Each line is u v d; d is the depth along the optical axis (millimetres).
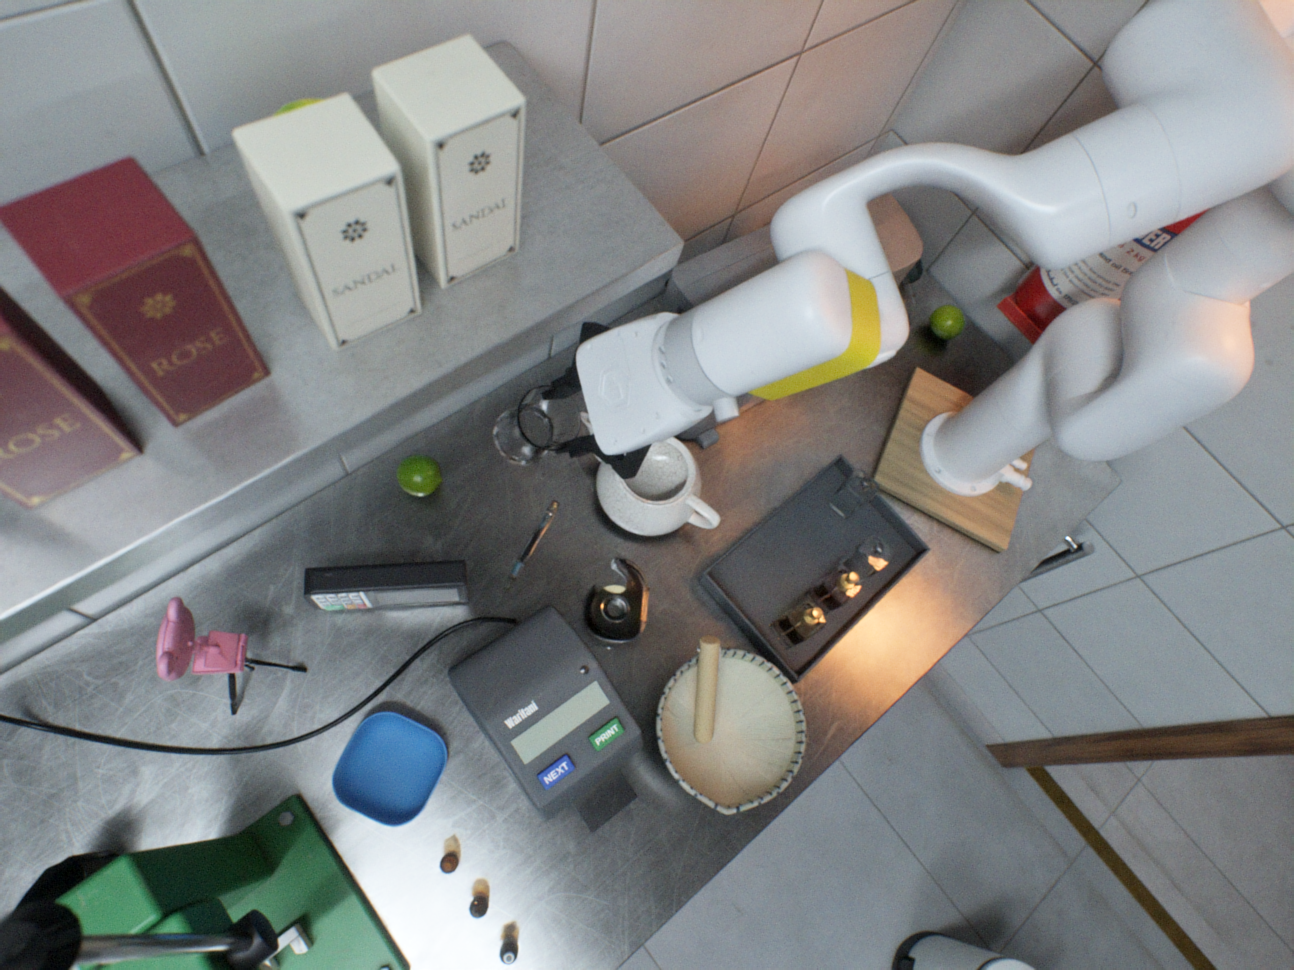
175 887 530
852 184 539
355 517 899
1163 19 497
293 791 784
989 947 1711
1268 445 977
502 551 916
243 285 432
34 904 329
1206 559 1133
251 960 517
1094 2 867
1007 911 1747
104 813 748
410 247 391
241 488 392
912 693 1896
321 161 334
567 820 822
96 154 421
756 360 534
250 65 436
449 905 773
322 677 829
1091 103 924
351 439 425
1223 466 1037
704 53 703
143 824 751
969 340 1167
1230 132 469
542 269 472
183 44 404
